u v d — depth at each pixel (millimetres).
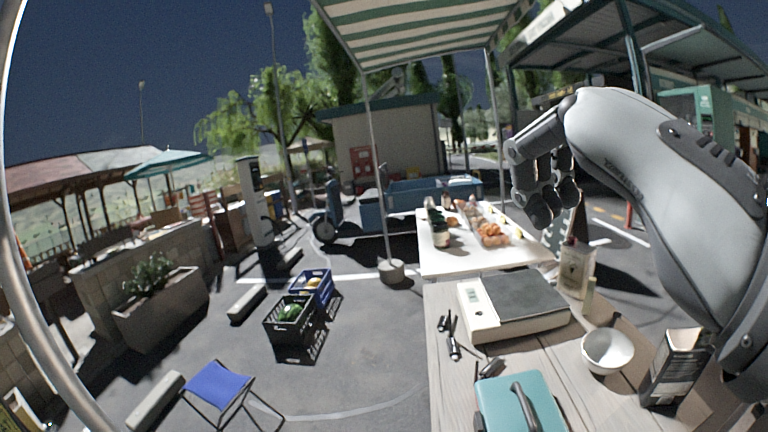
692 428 146
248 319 2019
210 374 908
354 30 1269
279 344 1686
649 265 1731
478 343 622
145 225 6700
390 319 1915
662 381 245
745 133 1561
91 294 1241
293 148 10916
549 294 662
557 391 413
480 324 628
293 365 1469
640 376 344
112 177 5034
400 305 2089
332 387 1282
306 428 987
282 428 973
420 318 1878
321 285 2186
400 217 3908
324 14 1001
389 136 8128
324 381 1330
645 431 218
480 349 611
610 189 4643
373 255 3232
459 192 3069
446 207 2015
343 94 13789
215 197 8899
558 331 596
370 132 2237
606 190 4613
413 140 8120
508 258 1097
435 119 7918
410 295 2222
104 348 1254
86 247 1314
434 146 8129
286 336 1649
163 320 1675
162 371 1226
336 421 1040
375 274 2710
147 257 2088
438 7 1122
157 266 1830
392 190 4146
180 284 2006
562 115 75
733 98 1716
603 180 64
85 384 750
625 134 52
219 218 3872
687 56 1642
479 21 1405
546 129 84
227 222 3787
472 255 1193
